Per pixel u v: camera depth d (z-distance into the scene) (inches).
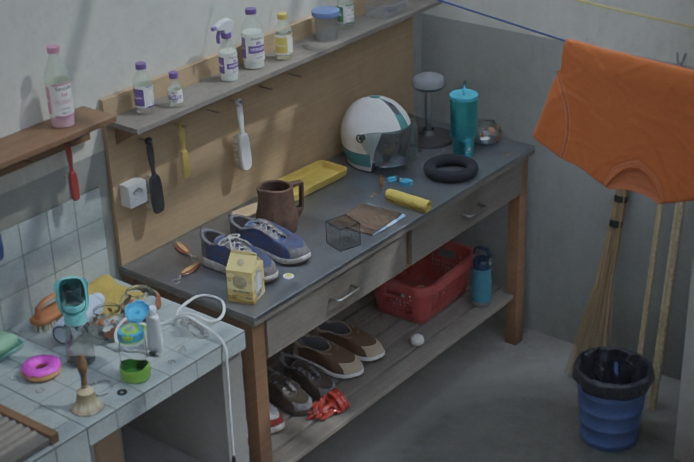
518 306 198.28
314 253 160.23
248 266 148.04
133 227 158.48
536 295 201.88
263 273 150.84
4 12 136.57
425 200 169.20
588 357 177.62
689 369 165.67
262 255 154.74
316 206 172.06
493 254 204.20
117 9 148.64
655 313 189.44
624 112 133.34
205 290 152.76
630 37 175.62
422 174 180.12
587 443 177.51
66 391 136.07
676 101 129.23
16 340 143.64
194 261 159.30
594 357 178.43
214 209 169.26
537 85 187.64
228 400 146.07
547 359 197.23
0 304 145.74
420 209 169.61
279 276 155.26
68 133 140.63
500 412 185.27
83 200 151.50
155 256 160.78
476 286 193.02
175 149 160.73
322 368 179.47
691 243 181.45
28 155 136.64
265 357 151.67
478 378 193.19
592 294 187.68
